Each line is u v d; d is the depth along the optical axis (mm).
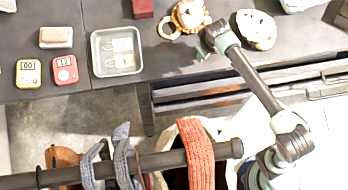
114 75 1681
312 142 1275
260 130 1860
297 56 1744
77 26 1750
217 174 1355
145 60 1725
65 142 2629
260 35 1698
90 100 2690
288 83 2223
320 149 1847
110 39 1736
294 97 2721
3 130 2562
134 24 1757
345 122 2691
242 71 1379
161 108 2125
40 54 1721
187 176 1377
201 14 1720
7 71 1703
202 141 946
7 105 2670
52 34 1693
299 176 1635
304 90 2208
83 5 1770
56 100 2685
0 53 1718
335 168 1829
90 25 1752
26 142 2623
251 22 1723
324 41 1758
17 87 1690
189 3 1723
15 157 2601
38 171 925
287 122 1293
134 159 938
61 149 1135
